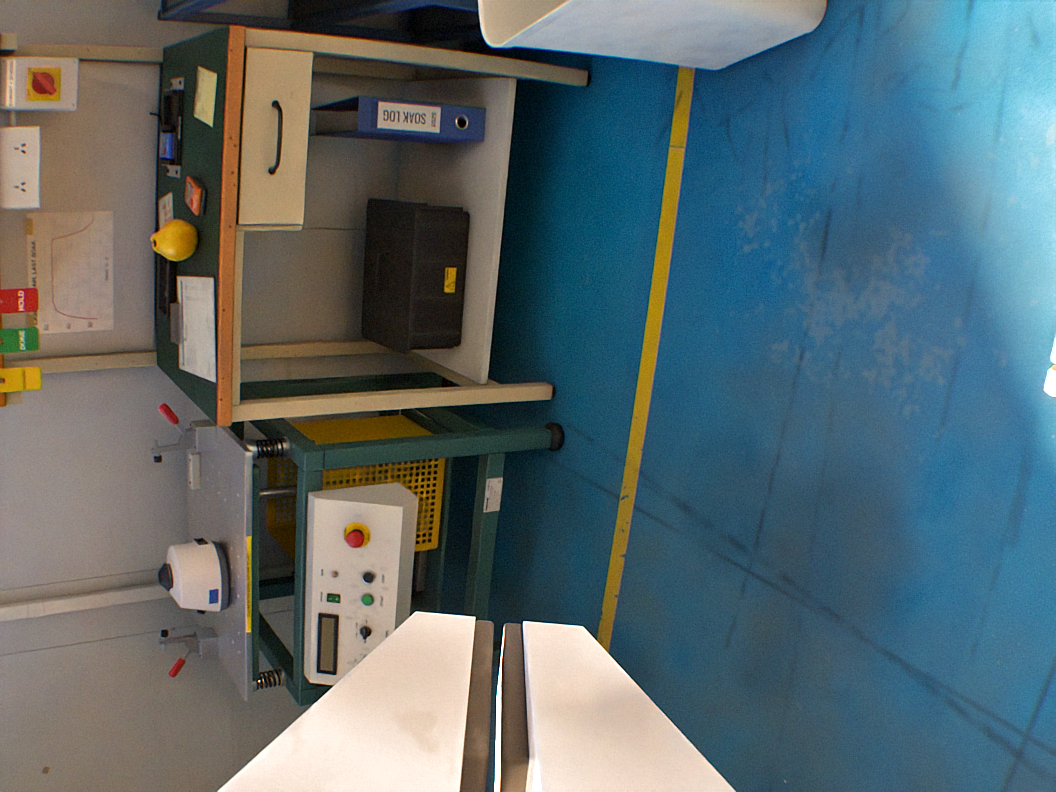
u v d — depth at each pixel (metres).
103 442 2.434
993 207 1.278
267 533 2.779
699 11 1.390
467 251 2.243
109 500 2.501
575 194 2.162
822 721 1.712
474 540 2.360
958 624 1.434
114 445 2.452
